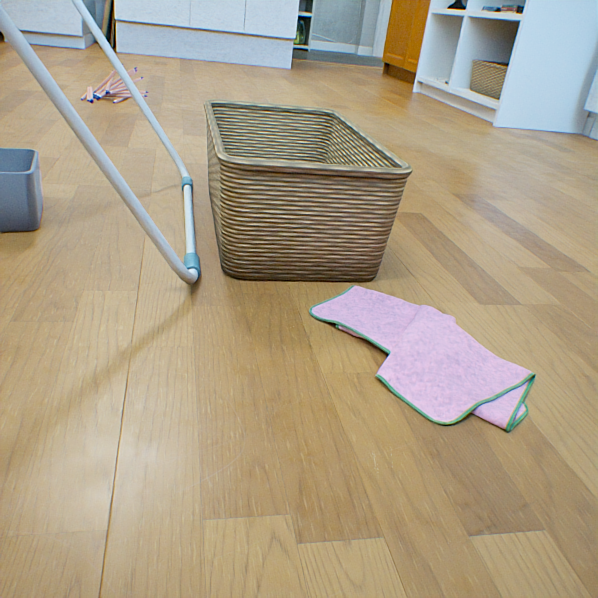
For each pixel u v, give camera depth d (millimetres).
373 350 643
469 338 655
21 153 900
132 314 656
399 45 3415
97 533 391
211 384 555
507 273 890
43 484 424
